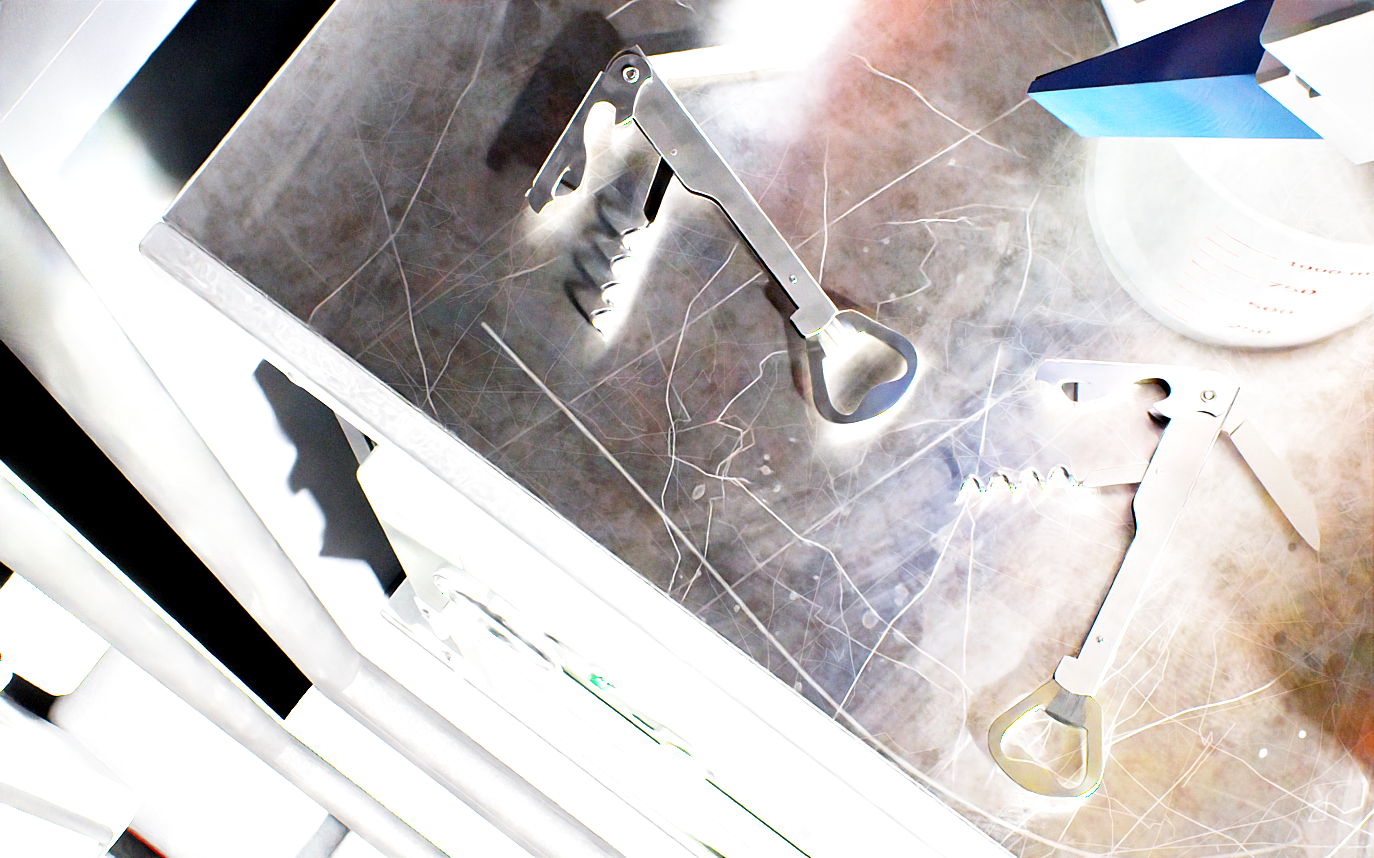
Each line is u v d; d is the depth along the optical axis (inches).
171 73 36.17
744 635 33.00
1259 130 24.56
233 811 71.27
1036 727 32.82
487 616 49.08
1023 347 33.73
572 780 70.33
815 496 33.34
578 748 57.02
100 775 63.23
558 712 52.89
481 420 33.49
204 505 46.88
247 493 53.03
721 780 48.63
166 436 42.35
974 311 33.82
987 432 33.52
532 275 33.86
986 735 32.79
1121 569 32.91
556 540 33.19
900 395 33.42
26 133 33.37
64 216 36.09
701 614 33.05
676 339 33.71
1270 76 22.98
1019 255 33.96
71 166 35.23
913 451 33.47
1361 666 33.00
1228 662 32.99
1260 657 33.01
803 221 34.02
